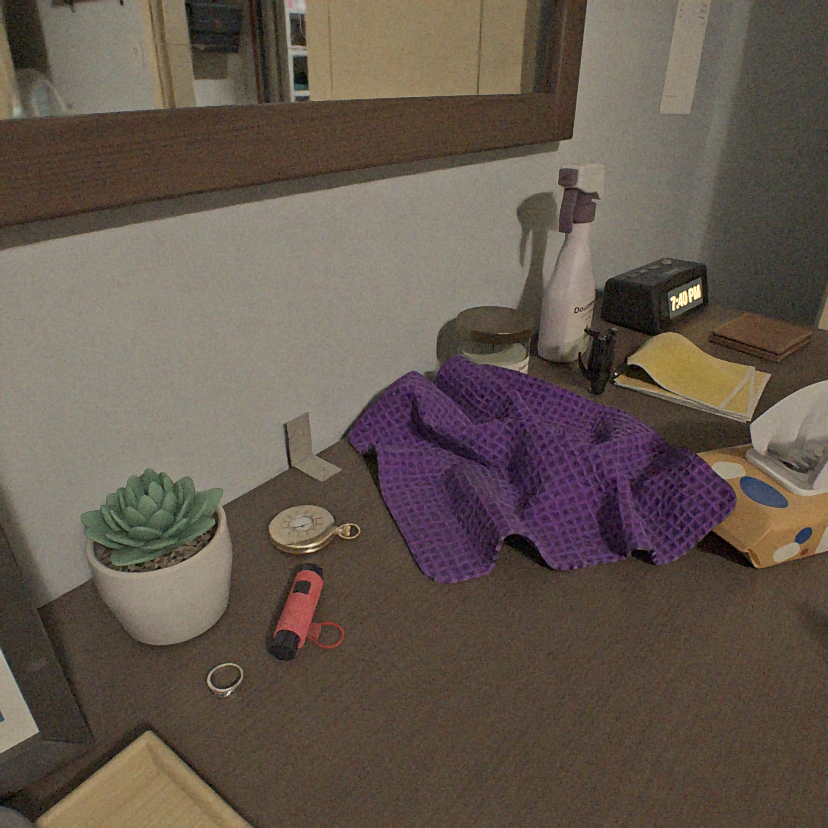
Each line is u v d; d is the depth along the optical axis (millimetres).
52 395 379
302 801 297
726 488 458
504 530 424
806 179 1096
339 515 492
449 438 538
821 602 412
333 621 398
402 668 367
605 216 921
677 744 324
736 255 1221
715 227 1226
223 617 399
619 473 465
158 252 404
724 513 445
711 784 305
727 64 1107
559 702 347
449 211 628
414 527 475
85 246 366
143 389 427
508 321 630
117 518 349
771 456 481
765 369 740
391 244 577
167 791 296
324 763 315
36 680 292
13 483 377
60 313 367
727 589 423
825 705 343
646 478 509
